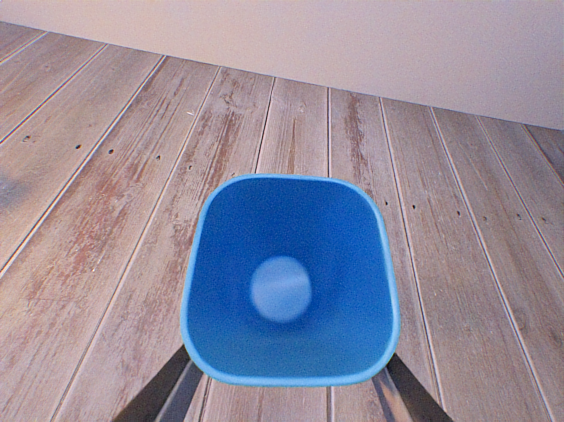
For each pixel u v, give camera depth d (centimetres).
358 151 52.4
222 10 51.1
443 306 36.6
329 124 55.8
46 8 54.2
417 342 33.3
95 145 42.8
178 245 35.5
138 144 44.4
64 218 35.2
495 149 60.2
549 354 35.2
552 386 32.9
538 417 30.8
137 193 39.0
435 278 38.9
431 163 53.8
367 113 60.4
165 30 55.7
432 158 54.8
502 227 46.8
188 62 60.5
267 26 52.9
